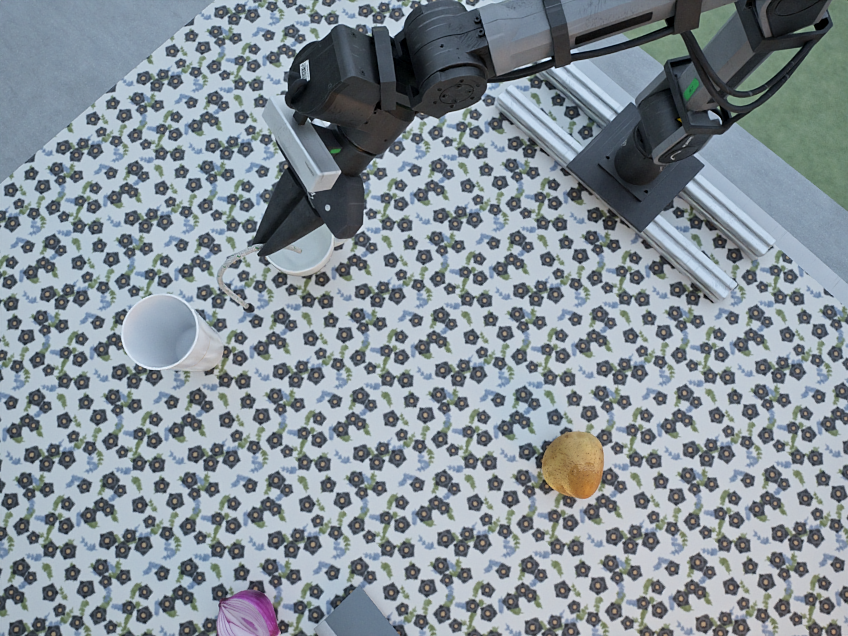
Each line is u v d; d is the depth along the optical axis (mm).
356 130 580
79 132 945
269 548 838
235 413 870
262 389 876
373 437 865
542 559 837
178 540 839
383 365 883
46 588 826
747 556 839
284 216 682
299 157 558
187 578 830
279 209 670
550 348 889
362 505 848
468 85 525
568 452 809
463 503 850
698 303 902
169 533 840
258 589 828
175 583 829
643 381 881
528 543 841
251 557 835
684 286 907
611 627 822
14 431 863
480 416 871
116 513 844
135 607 823
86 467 855
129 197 926
